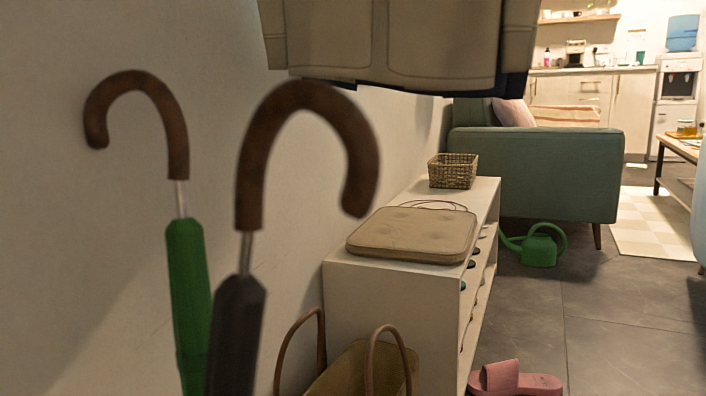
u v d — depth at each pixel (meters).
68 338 0.516
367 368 0.734
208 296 0.526
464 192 1.677
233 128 0.771
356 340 1.063
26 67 0.457
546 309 1.695
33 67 0.463
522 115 2.377
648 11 4.278
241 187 0.345
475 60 0.604
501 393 1.237
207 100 0.706
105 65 0.539
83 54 0.512
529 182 2.231
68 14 0.493
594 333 1.530
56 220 0.495
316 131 1.057
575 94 4.241
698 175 1.808
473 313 1.569
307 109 0.308
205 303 0.519
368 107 1.365
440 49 0.634
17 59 0.448
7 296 0.453
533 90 4.370
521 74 0.685
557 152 2.151
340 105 0.293
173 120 0.497
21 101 0.454
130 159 0.580
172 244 0.503
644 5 4.278
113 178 0.558
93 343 0.547
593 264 2.072
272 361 0.937
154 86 0.494
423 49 0.636
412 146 1.867
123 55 0.561
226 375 0.380
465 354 1.341
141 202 0.600
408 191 1.721
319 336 0.942
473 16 0.596
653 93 4.006
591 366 1.360
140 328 0.612
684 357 1.386
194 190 0.692
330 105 0.294
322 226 1.119
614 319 1.611
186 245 0.504
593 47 4.507
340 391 1.004
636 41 4.369
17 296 0.462
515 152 2.223
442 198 1.606
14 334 0.462
